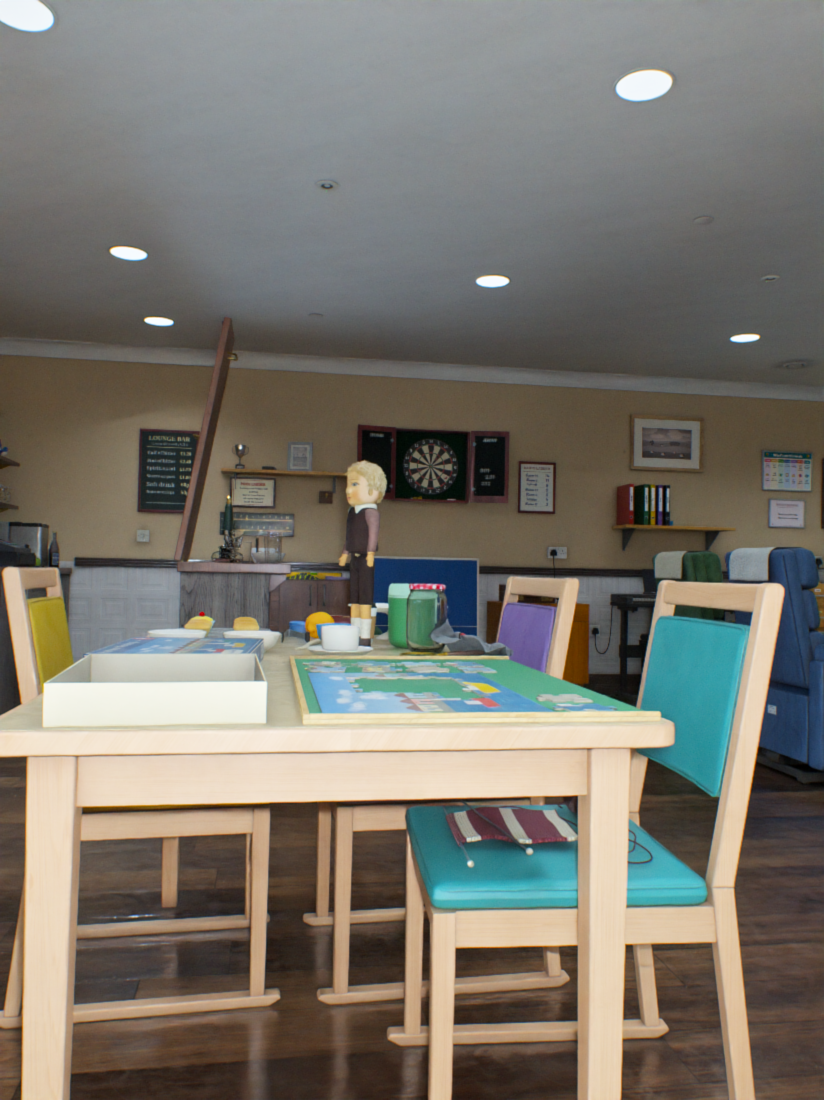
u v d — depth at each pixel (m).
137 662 1.340
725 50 2.546
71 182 3.510
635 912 1.305
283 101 2.871
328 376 6.377
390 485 6.308
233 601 3.440
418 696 1.221
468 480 6.455
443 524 6.496
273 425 6.304
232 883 2.514
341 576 6.263
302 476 6.313
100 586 6.083
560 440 6.660
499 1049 1.664
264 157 3.264
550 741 1.050
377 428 6.289
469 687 1.328
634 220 3.773
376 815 1.854
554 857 1.394
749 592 1.394
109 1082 1.533
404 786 1.088
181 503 6.175
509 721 1.073
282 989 1.885
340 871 1.829
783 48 2.530
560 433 6.662
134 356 6.139
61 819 1.004
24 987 0.997
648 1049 1.675
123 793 1.032
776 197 3.518
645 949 1.719
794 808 3.462
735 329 5.393
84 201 3.690
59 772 1.005
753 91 2.757
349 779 1.077
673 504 6.802
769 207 3.614
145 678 1.342
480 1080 1.561
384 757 1.084
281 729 1.001
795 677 3.925
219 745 0.986
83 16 2.447
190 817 1.790
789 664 3.950
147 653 1.406
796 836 3.084
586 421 6.698
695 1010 1.829
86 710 0.991
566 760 1.123
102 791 1.028
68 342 5.989
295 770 1.066
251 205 3.697
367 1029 1.727
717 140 3.070
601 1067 1.109
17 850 2.766
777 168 3.270
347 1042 1.678
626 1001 1.862
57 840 1.004
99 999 1.826
